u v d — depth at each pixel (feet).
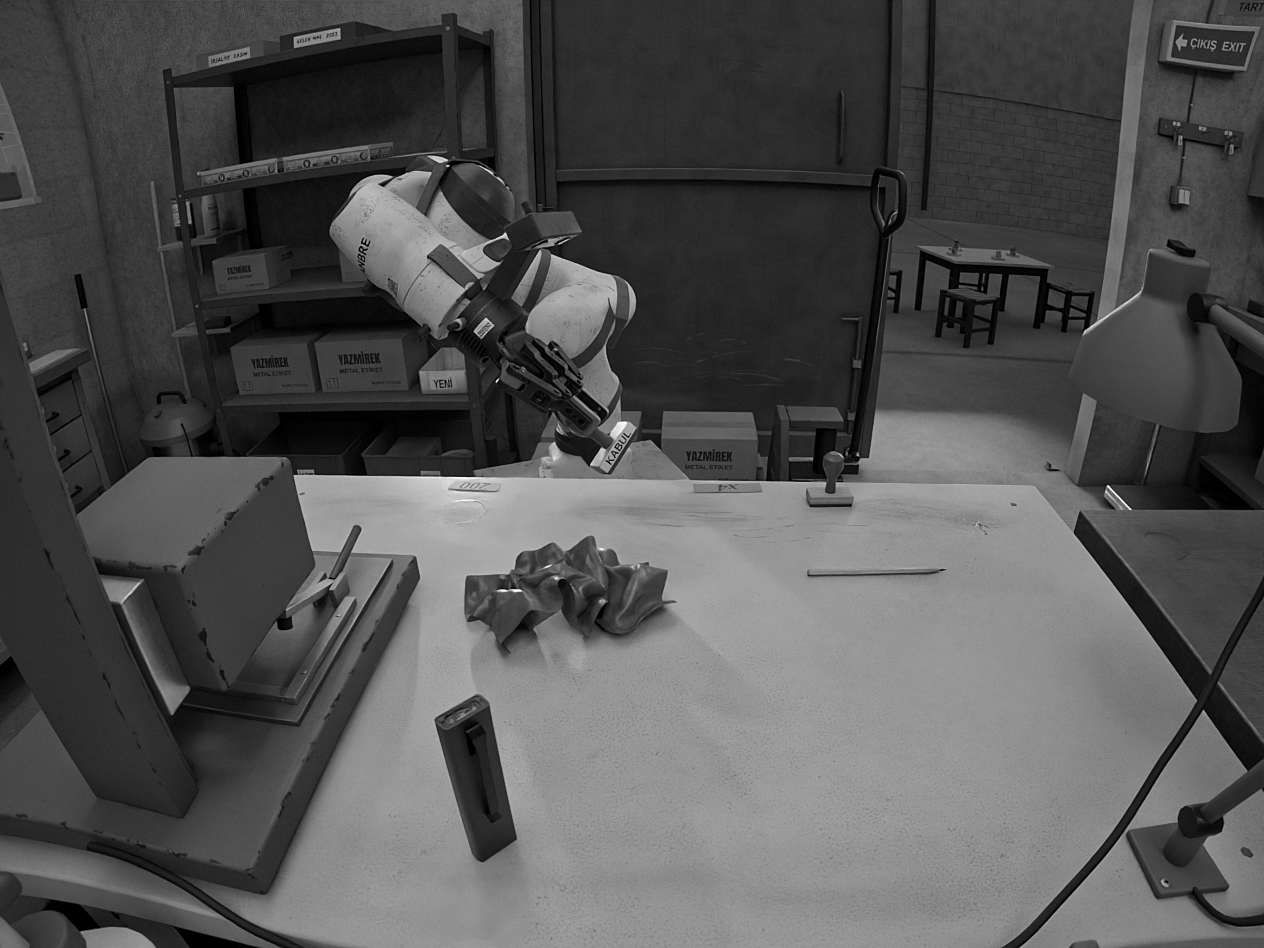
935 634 2.257
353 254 2.249
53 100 6.812
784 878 1.499
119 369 8.716
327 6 6.777
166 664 1.429
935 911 1.382
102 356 8.323
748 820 1.653
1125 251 7.582
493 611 2.242
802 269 8.653
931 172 35.811
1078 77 32.259
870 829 1.606
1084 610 2.318
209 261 8.220
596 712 1.994
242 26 6.843
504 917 1.412
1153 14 6.252
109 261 8.208
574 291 3.617
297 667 1.910
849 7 7.153
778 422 7.577
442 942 1.344
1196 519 2.847
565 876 1.515
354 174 7.720
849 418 9.385
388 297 2.468
